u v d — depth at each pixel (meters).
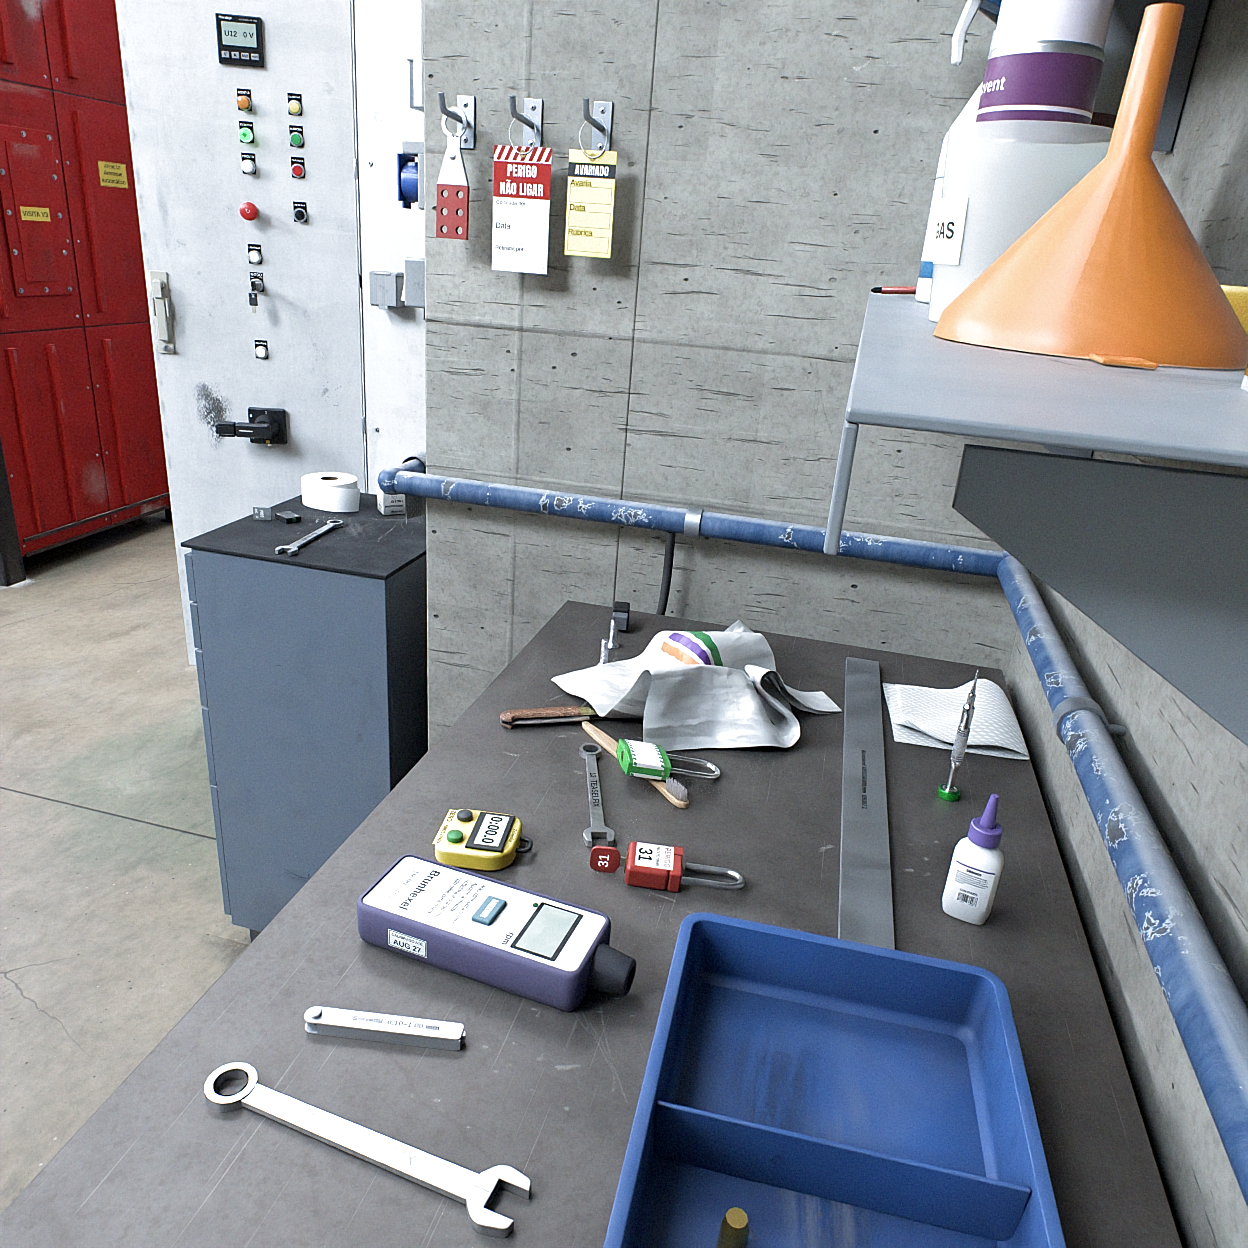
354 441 2.395
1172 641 0.234
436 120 1.183
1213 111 0.783
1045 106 0.529
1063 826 0.881
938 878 0.769
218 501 2.414
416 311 2.225
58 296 3.567
